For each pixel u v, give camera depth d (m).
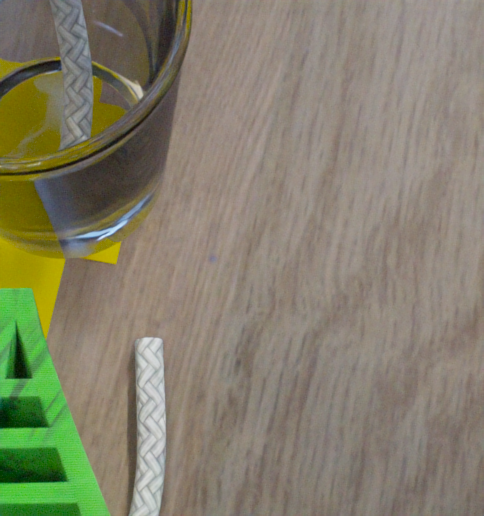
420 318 0.262
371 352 0.260
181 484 0.253
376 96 0.276
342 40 0.280
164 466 0.251
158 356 0.256
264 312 0.263
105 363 0.260
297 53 0.279
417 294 0.264
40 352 0.171
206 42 0.280
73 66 0.243
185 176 0.271
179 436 0.256
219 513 0.251
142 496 0.247
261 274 0.265
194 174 0.271
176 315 0.263
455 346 0.260
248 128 0.274
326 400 0.258
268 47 0.280
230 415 0.257
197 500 0.252
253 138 0.274
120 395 0.258
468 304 0.263
